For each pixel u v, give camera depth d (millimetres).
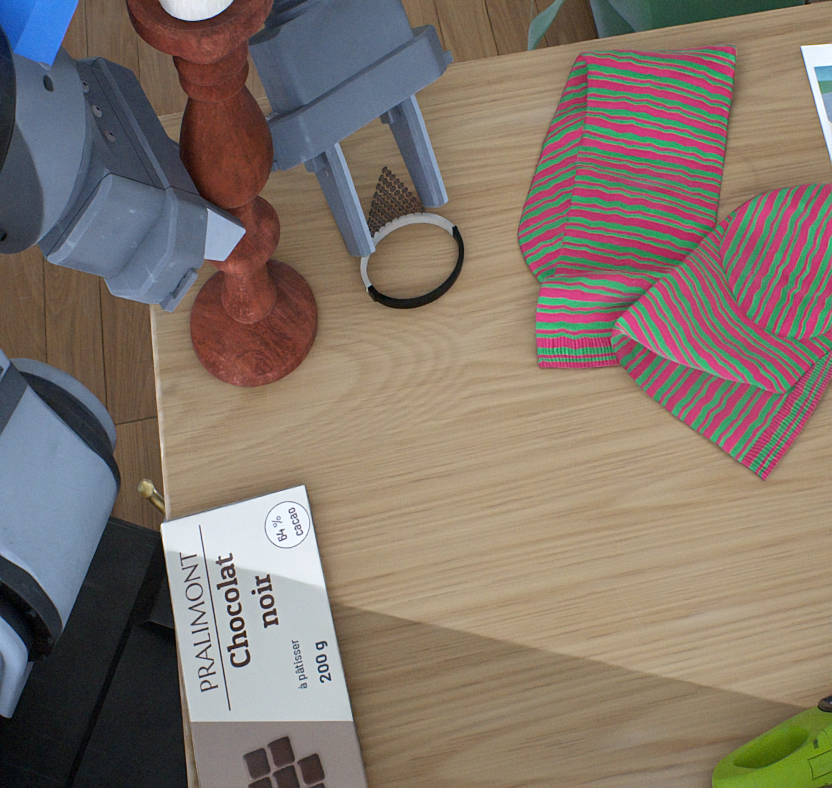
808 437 833
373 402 850
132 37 2210
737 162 934
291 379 859
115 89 731
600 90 949
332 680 755
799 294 872
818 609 781
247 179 759
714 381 849
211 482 826
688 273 857
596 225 903
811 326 859
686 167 927
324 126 837
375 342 870
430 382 856
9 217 645
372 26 848
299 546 794
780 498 814
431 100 964
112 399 1891
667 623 779
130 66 2180
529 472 825
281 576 785
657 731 749
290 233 912
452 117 956
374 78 848
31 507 1071
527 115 956
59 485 1093
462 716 755
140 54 2192
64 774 1466
